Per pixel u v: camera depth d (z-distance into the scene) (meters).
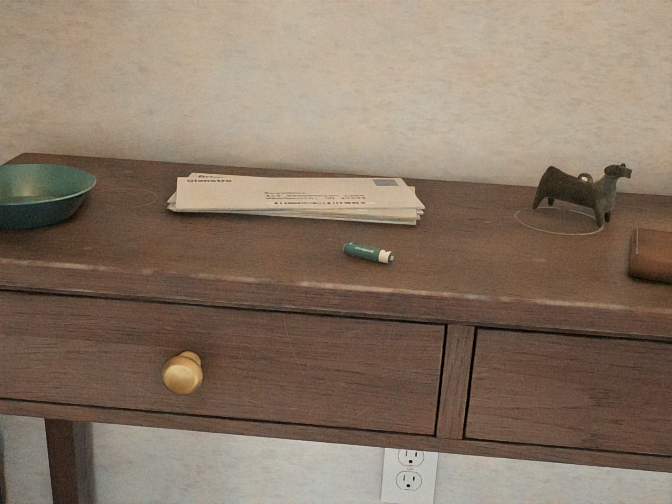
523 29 0.909
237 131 0.976
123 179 0.898
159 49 0.950
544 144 0.951
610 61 0.913
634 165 0.950
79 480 1.093
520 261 0.721
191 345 0.709
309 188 0.864
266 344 0.702
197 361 0.710
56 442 1.064
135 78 0.964
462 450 0.722
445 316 0.657
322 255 0.713
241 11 0.927
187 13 0.933
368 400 0.713
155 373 0.721
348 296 0.658
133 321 0.705
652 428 0.699
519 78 0.927
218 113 0.970
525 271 0.700
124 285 0.671
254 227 0.772
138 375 0.724
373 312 0.661
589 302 0.646
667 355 0.675
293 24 0.928
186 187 0.847
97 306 0.703
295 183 0.878
